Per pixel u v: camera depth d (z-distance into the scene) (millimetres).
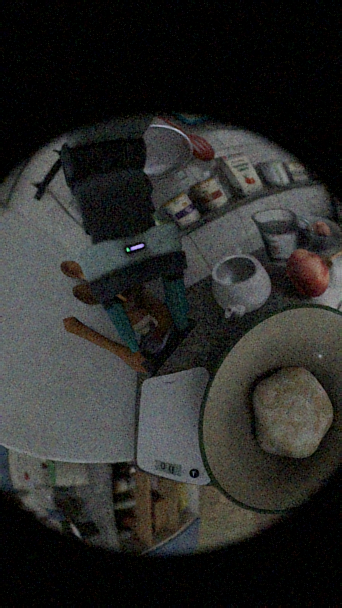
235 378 150
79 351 272
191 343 298
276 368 142
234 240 268
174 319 189
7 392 112
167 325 354
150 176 180
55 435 149
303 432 55
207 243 287
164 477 164
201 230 259
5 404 99
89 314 333
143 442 223
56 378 205
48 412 162
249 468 81
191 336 307
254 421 133
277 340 133
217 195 178
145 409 267
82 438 186
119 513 260
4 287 145
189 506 420
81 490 233
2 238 120
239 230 242
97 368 294
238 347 144
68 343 256
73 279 321
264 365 150
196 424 184
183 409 214
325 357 83
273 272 220
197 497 459
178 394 236
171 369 300
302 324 104
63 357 235
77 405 216
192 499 462
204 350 267
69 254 329
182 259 117
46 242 257
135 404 317
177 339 199
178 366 291
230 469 84
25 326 181
